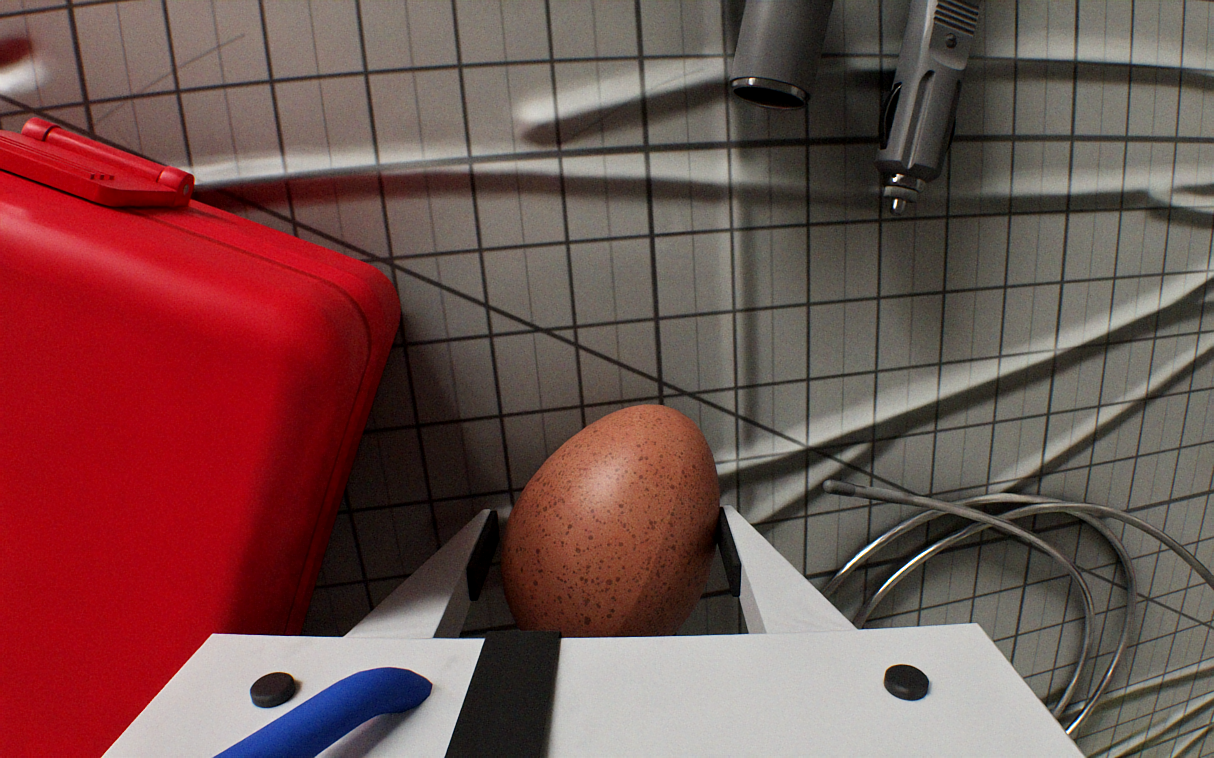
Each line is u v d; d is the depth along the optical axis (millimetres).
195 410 109
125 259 103
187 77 165
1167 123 221
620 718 86
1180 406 258
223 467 112
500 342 200
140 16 159
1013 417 242
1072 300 233
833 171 204
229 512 114
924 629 102
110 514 110
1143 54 212
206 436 110
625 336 207
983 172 213
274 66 169
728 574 168
